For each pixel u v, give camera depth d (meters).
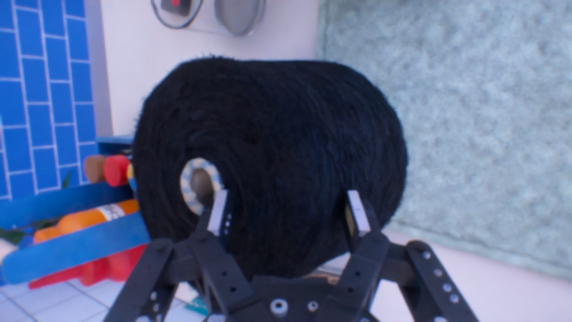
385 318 0.352
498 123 0.270
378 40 0.313
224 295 0.130
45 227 1.298
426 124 0.300
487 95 0.271
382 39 0.311
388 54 0.309
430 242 0.316
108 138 0.498
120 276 0.385
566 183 0.251
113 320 0.126
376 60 0.316
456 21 0.276
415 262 0.153
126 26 0.527
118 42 0.545
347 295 0.131
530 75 0.254
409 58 0.300
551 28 0.244
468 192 0.288
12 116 1.527
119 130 0.578
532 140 0.259
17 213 0.442
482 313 0.299
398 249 0.167
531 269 0.271
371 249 0.159
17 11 1.503
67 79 1.690
